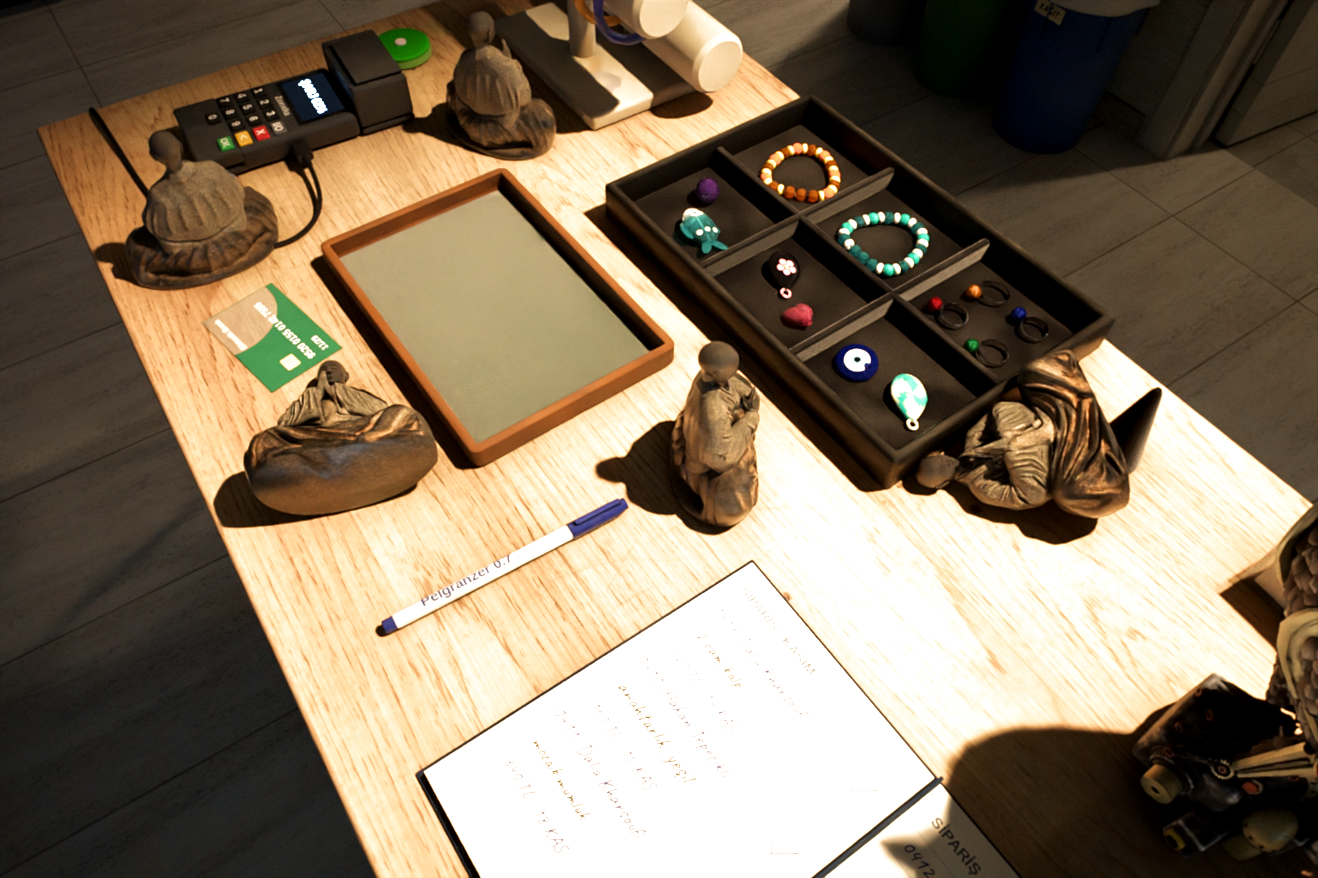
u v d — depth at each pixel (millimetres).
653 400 601
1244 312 1896
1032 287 647
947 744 474
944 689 491
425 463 540
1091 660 501
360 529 543
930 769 465
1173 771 432
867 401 592
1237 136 2187
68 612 1482
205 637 1460
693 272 631
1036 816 454
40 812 1305
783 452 578
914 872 431
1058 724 480
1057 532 547
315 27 2463
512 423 583
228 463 569
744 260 663
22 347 1803
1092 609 519
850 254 649
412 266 664
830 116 735
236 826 1297
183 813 1306
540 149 739
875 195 708
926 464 551
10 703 1395
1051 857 443
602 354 617
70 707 1392
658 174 698
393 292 648
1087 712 484
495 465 570
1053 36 1968
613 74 787
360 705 482
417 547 536
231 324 635
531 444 580
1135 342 1845
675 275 655
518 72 699
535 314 638
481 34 677
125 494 1611
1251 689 493
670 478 563
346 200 711
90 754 1352
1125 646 506
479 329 629
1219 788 425
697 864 433
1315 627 318
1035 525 550
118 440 1678
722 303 618
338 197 713
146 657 1439
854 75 2364
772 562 533
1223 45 1952
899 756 463
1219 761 421
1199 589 527
